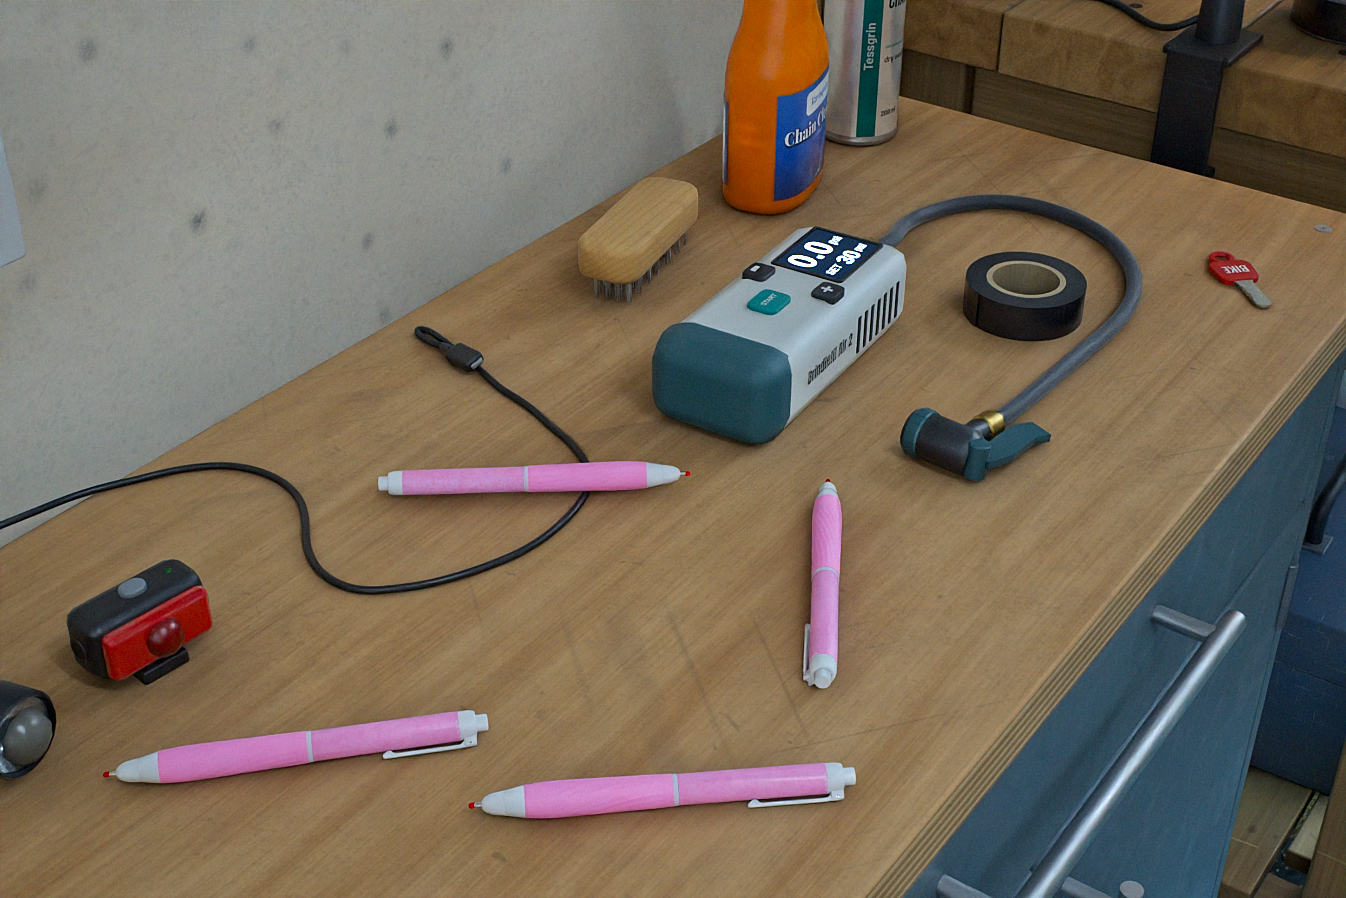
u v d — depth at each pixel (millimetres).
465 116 1015
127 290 853
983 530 776
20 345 812
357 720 672
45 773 647
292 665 698
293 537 768
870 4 1061
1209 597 976
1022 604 733
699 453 825
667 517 782
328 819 629
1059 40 1154
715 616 725
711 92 1219
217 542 765
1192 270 979
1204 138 1115
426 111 987
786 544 766
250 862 612
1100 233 1000
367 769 650
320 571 743
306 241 942
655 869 611
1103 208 1042
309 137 919
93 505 787
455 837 623
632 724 671
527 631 716
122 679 675
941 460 805
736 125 1004
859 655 706
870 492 799
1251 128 1107
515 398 858
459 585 741
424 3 957
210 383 918
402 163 984
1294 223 1028
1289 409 895
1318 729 1491
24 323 809
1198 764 1103
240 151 883
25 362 817
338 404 858
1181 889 1194
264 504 788
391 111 963
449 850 617
